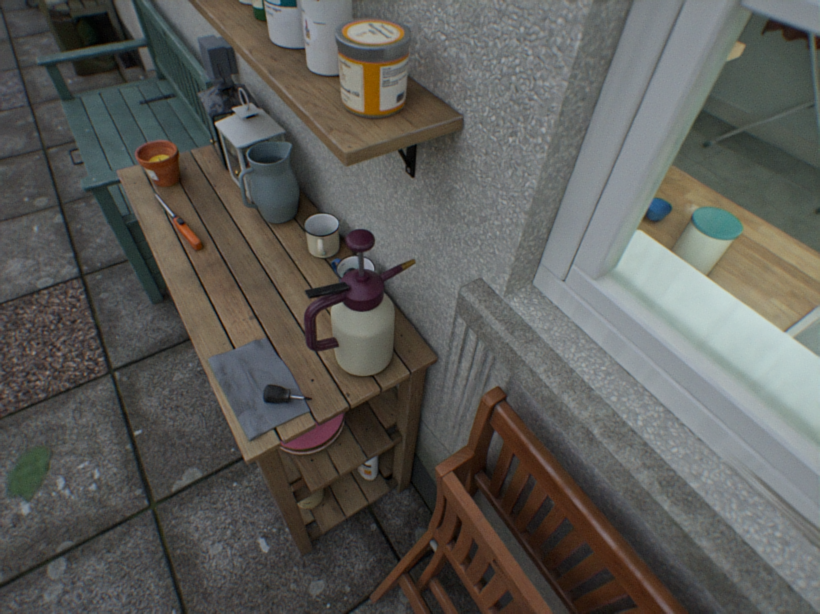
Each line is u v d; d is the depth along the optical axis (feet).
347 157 1.999
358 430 4.327
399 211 3.168
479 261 2.593
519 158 2.029
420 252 3.141
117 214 5.907
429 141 2.551
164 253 4.036
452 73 2.181
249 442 2.993
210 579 4.836
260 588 4.802
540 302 2.531
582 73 1.694
